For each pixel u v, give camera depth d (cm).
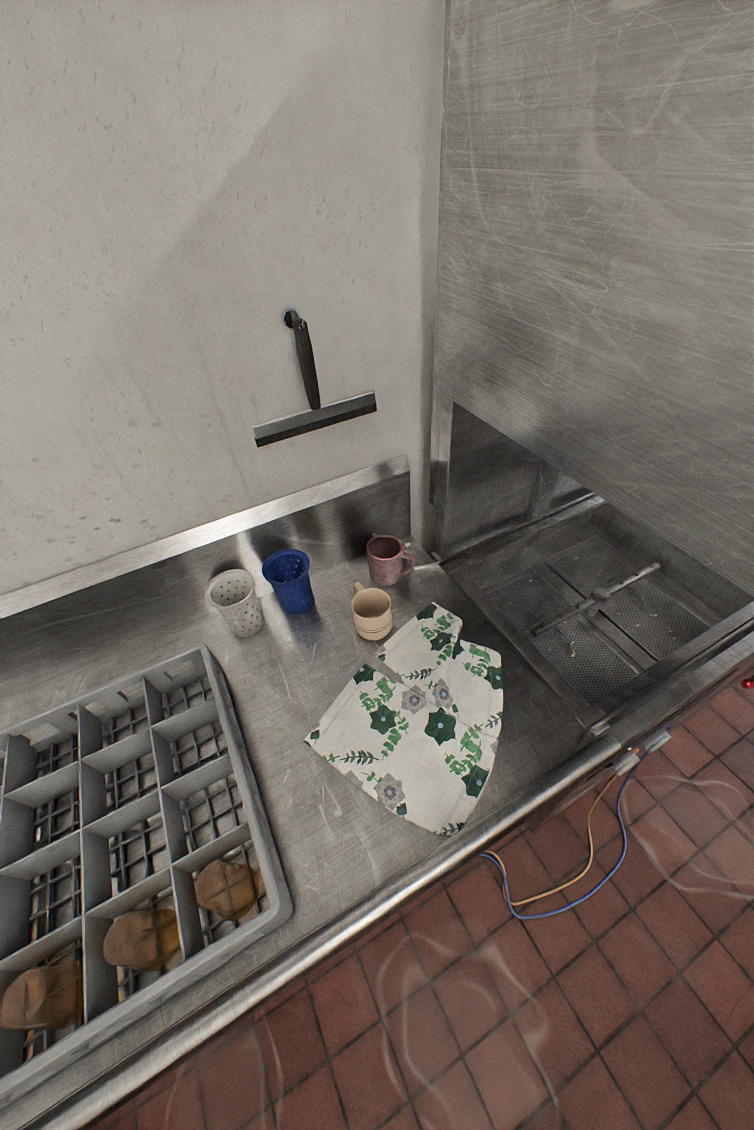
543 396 58.9
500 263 56.7
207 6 47.3
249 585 96.1
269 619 101.9
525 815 65.9
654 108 36.0
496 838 64.3
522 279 54.6
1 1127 51.1
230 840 65.4
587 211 44.1
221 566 94.9
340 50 54.4
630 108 37.5
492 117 49.6
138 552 84.9
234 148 55.5
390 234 70.8
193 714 79.1
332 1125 103.2
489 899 131.1
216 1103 106.6
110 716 85.7
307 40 52.5
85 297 57.8
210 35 48.7
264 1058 111.3
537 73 43.3
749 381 37.4
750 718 164.4
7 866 62.2
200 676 91.2
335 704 85.6
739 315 36.3
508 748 78.1
